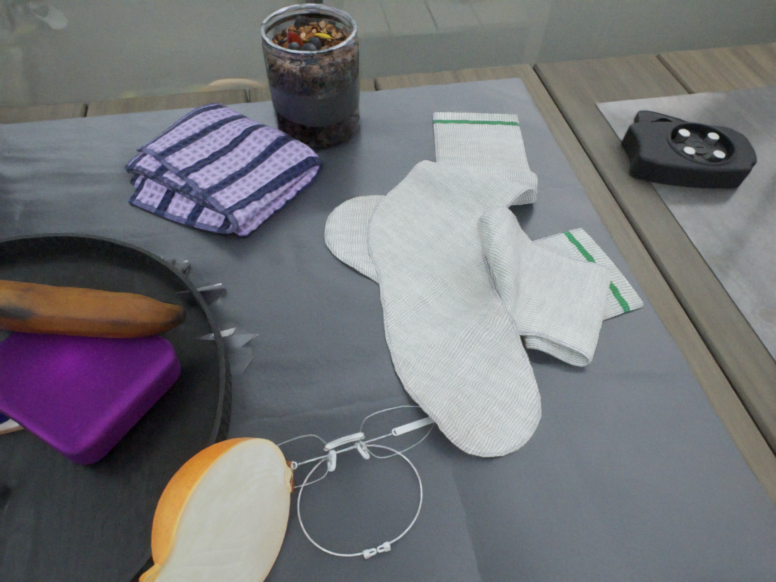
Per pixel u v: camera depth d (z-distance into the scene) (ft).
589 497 1.023
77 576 0.910
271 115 1.717
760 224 1.475
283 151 1.478
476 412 1.097
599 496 1.025
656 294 1.326
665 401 1.150
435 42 2.304
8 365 0.999
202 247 1.372
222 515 0.811
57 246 1.333
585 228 1.451
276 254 1.371
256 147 1.492
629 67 1.942
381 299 1.278
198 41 2.114
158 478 1.011
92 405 0.969
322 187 1.524
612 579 0.926
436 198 1.454
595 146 1.667
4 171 1.531
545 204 1.502
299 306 1.276
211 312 1.181
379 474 1.044
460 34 2.292
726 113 1.781
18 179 1.513
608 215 1.486
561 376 1.174
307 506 1.005
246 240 1.395
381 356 1.200
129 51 2.079
